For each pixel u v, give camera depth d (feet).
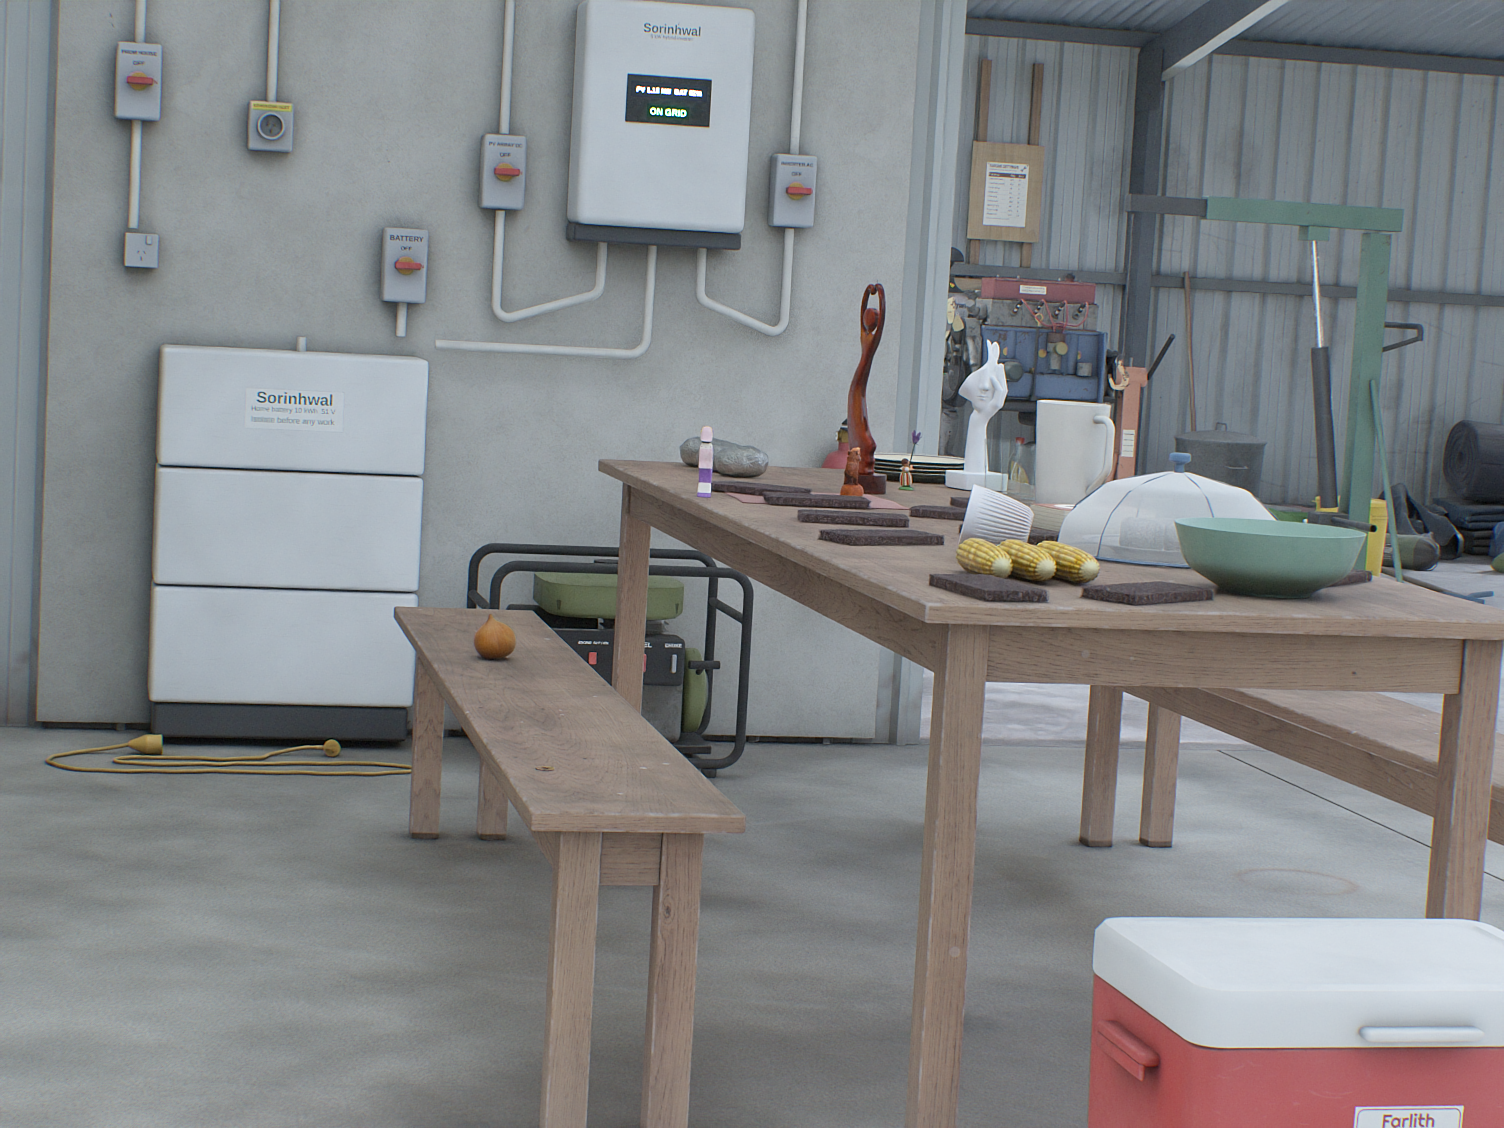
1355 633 12.077
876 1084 13.409
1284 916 17.627
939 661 11.937
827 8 22.441
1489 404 47.160
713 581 22.437
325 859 17.671
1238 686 12.171
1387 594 13.078
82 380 21.489
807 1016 14.574
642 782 12.691
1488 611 12.579
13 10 21.225
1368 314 33.123
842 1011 14.714
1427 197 46.500
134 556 21.721
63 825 18.237
